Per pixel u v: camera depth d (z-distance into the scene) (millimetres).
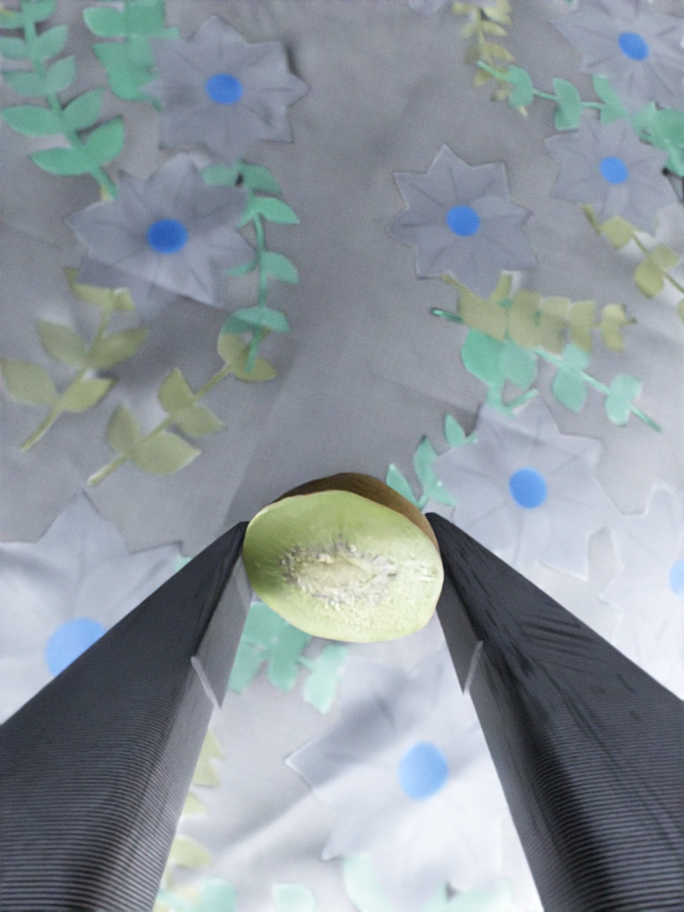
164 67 134
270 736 104
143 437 113
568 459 128
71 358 114
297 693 107
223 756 102
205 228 126
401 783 106
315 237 130
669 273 145
